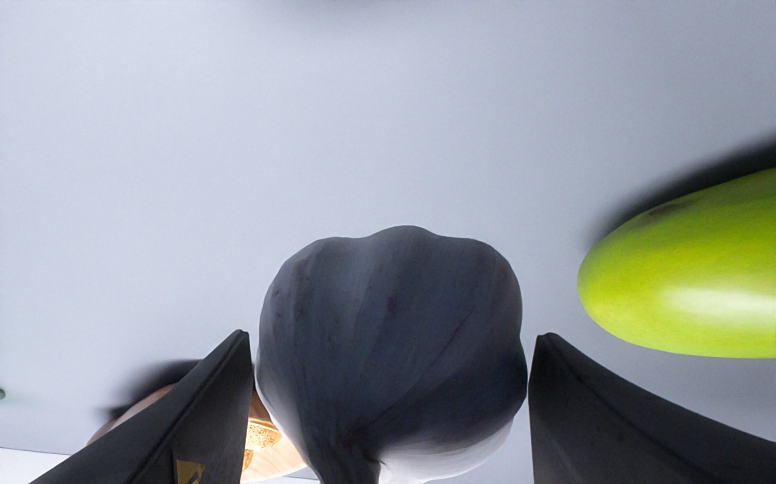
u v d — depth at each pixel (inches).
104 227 11.06
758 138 7.75
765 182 7.46
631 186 8.20
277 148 8.40
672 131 7.48
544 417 2.86
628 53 6.60
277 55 6.83
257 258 11.32
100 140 8.75
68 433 30.14
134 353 17.38
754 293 7.26
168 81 7.47
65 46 7.10
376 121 7.59
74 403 24.07
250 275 11.98
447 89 6.90
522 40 6.34
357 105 7.39
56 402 24.34
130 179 9.57
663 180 8.14
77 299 14.32
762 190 7.38
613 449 2.18
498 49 6.40
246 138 8.30
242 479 26.64
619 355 12.99
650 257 7.62
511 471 24.91
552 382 2.74
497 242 9.65
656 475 1.99
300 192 9.27
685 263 7.41
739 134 7.66
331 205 9.47
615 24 6.35
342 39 6.47
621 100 7.04
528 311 11.66
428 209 9.16
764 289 7.22
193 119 8.08
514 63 6.54
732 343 7.71
